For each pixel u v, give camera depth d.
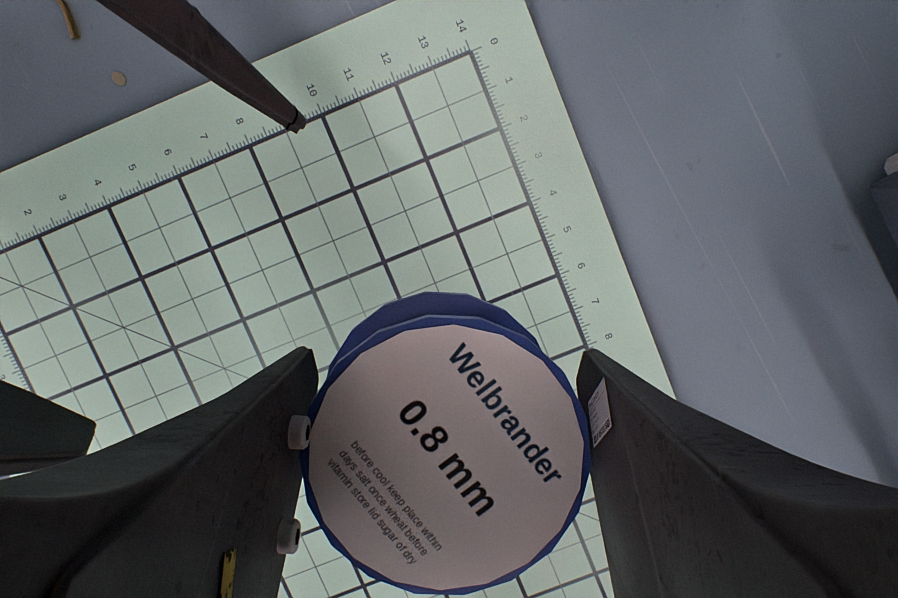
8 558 0.052
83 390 0.243
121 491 0.069
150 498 0.074
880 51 0.227
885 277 0.236
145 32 0.091
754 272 0.237
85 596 0.061
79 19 0.230
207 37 0.097
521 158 0.230
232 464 0.097
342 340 0.240
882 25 0.226
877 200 0.213
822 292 0.237
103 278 0.238
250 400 0.108
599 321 0.237
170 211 0.235
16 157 0.236
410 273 0.236
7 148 0.236
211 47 0.098
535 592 0.250
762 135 0.231
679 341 0.240
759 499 0.071
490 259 0.235
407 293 0.237
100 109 0.234
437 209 0.233
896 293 0.237
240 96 0.107
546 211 0.233
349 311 0.238
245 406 0.105
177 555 0.080
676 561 0.093
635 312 0.236
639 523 0.108
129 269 0.238
